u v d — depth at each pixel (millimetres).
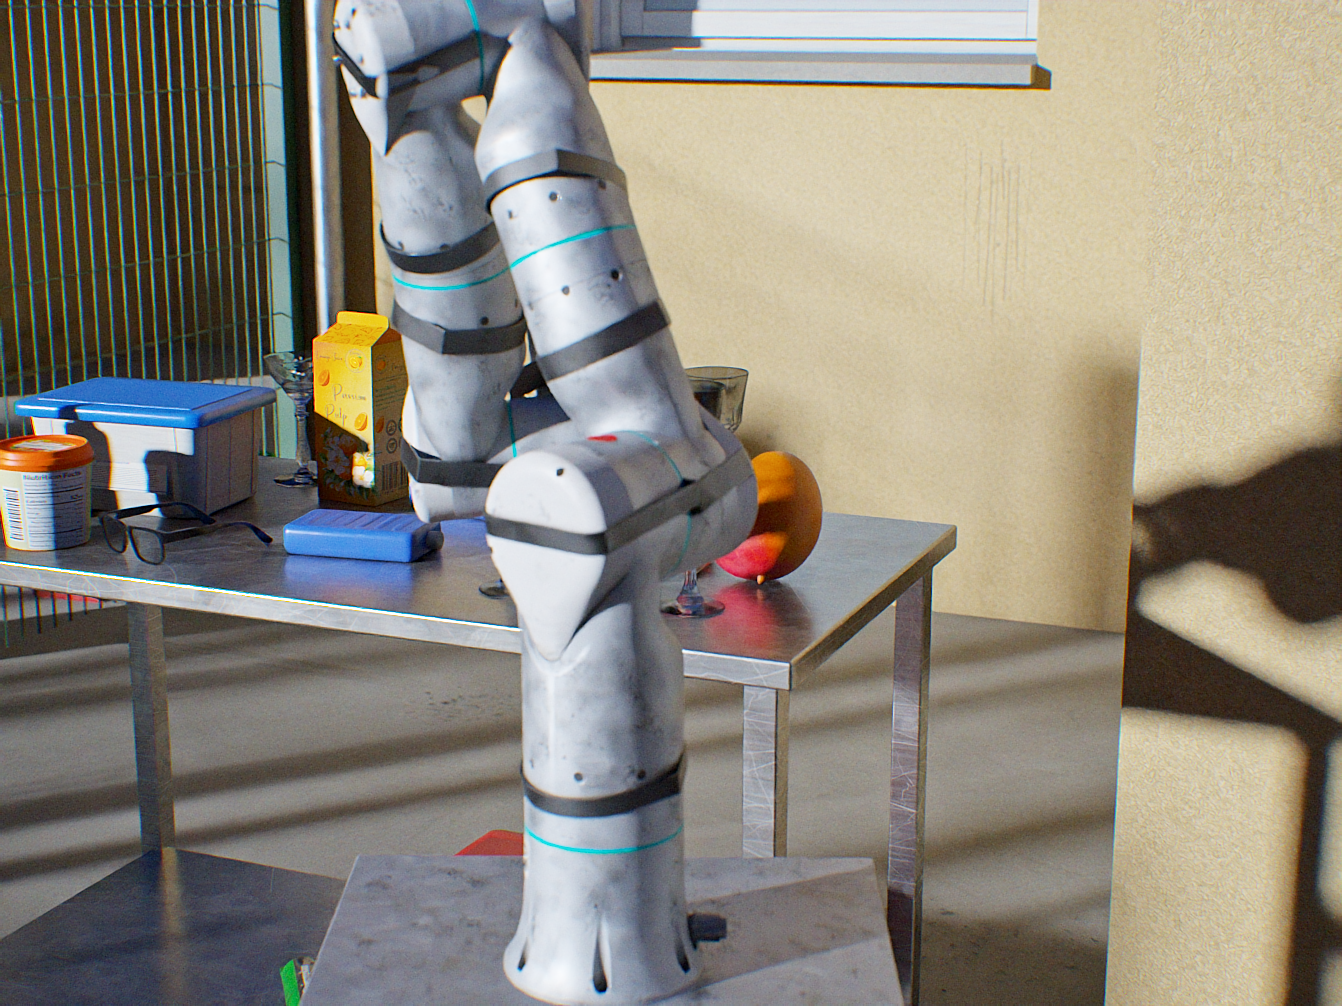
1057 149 4740
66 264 8406
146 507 2400
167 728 2987
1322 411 2301
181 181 8930
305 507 2557
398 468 2591
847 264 4998
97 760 4102
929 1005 3103
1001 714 4366
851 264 4994
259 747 4173
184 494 2482
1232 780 2433
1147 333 2358
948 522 5041
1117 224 4724
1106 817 3816
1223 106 2271
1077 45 4672
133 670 2949
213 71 8745
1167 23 2275
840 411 5088
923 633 2464
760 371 5148
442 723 4311
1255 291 2301
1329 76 2221
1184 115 2289
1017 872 3576
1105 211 4728
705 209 5111
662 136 5114
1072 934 3339
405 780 3997
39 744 4190
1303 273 2276
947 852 3660
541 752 1572
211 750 4156
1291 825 2417
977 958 3255
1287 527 2343
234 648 4809
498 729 4276
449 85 1603
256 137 8733
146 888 2874
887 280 4967
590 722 1545
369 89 1585
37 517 2342
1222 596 2390
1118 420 4822
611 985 1584
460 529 2451
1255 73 2250
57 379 8211
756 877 1816
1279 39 2233
